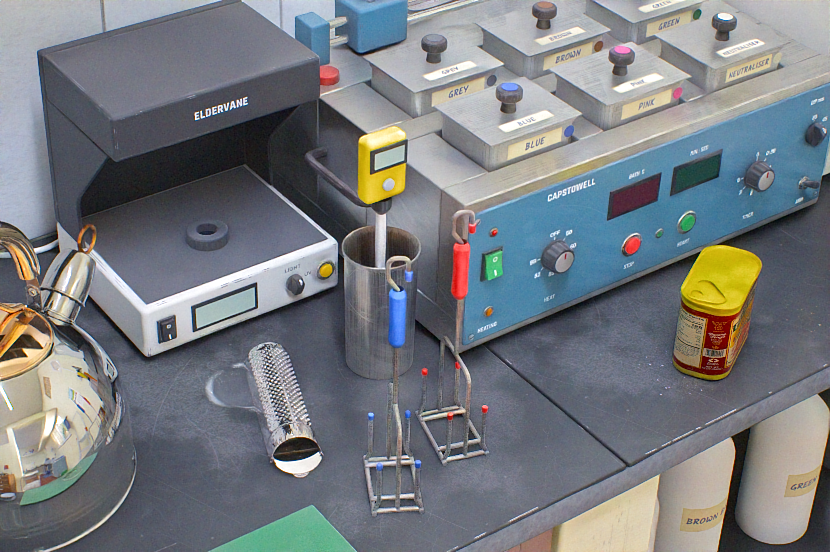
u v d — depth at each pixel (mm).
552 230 1497
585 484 1388
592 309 1594
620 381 1503
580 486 1386
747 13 1789
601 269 1569
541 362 1524
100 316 1564
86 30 1582
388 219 1530
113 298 1518
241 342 1536
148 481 1376
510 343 1546
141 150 1416
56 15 1554
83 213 1585
